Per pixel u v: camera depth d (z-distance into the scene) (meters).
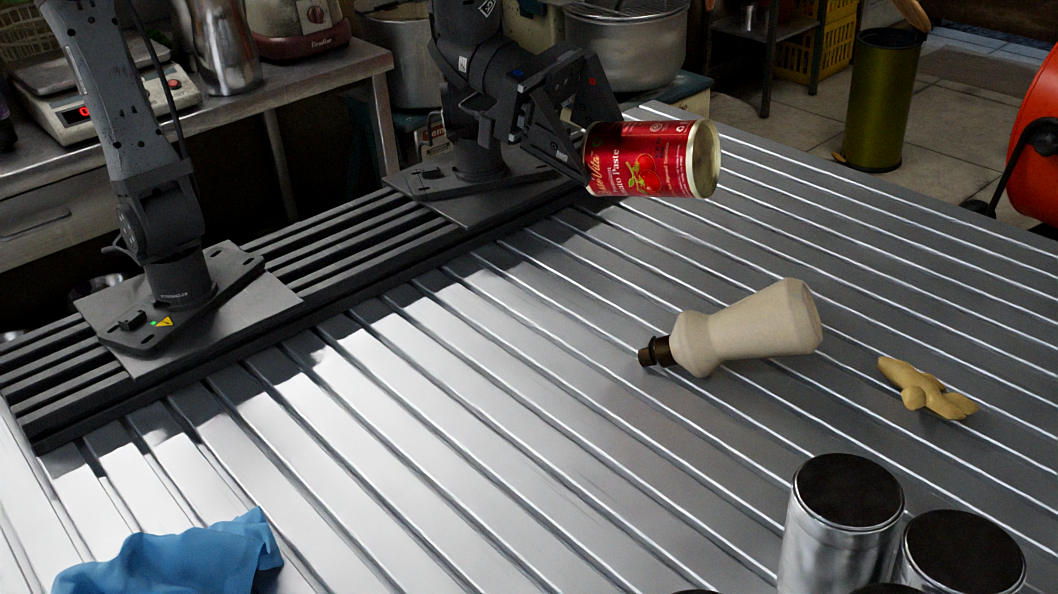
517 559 0.729
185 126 1.708
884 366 0.868
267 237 1.094
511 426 0.852
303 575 0.734
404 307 1.026
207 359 0.936
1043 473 0.774
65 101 1.627
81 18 0.817
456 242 1.106
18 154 1.599
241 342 0.957
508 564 0.718
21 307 2.320
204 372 0.933
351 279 1.012
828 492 0.620
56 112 1.607
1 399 0.943
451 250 1.096
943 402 0.810
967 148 3.319
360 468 0.816
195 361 0.929
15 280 2.283
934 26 4.461
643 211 1.181
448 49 0.891
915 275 1.025
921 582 0.561
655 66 2.591
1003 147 3.312
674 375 0.904
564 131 0.842
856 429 0.824
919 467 0.780
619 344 0.955
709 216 1.161
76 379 0.880
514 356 0.960
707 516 0.748
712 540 0.739
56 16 0.808
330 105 2.696
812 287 1.016
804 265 1.059
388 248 1.061
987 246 1.068
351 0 2.604
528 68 0.849
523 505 0.782
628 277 1.053
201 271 0.945
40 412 0.840
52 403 0.851
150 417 0.889
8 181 1.535
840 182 1.220
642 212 1.179
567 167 0.857
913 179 3.139
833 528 0.597
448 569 0.732
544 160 0.875
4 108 1.578
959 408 0.815
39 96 1.645
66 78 1.640
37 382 0.880
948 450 0.795
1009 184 2.481
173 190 0.881
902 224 1.120
